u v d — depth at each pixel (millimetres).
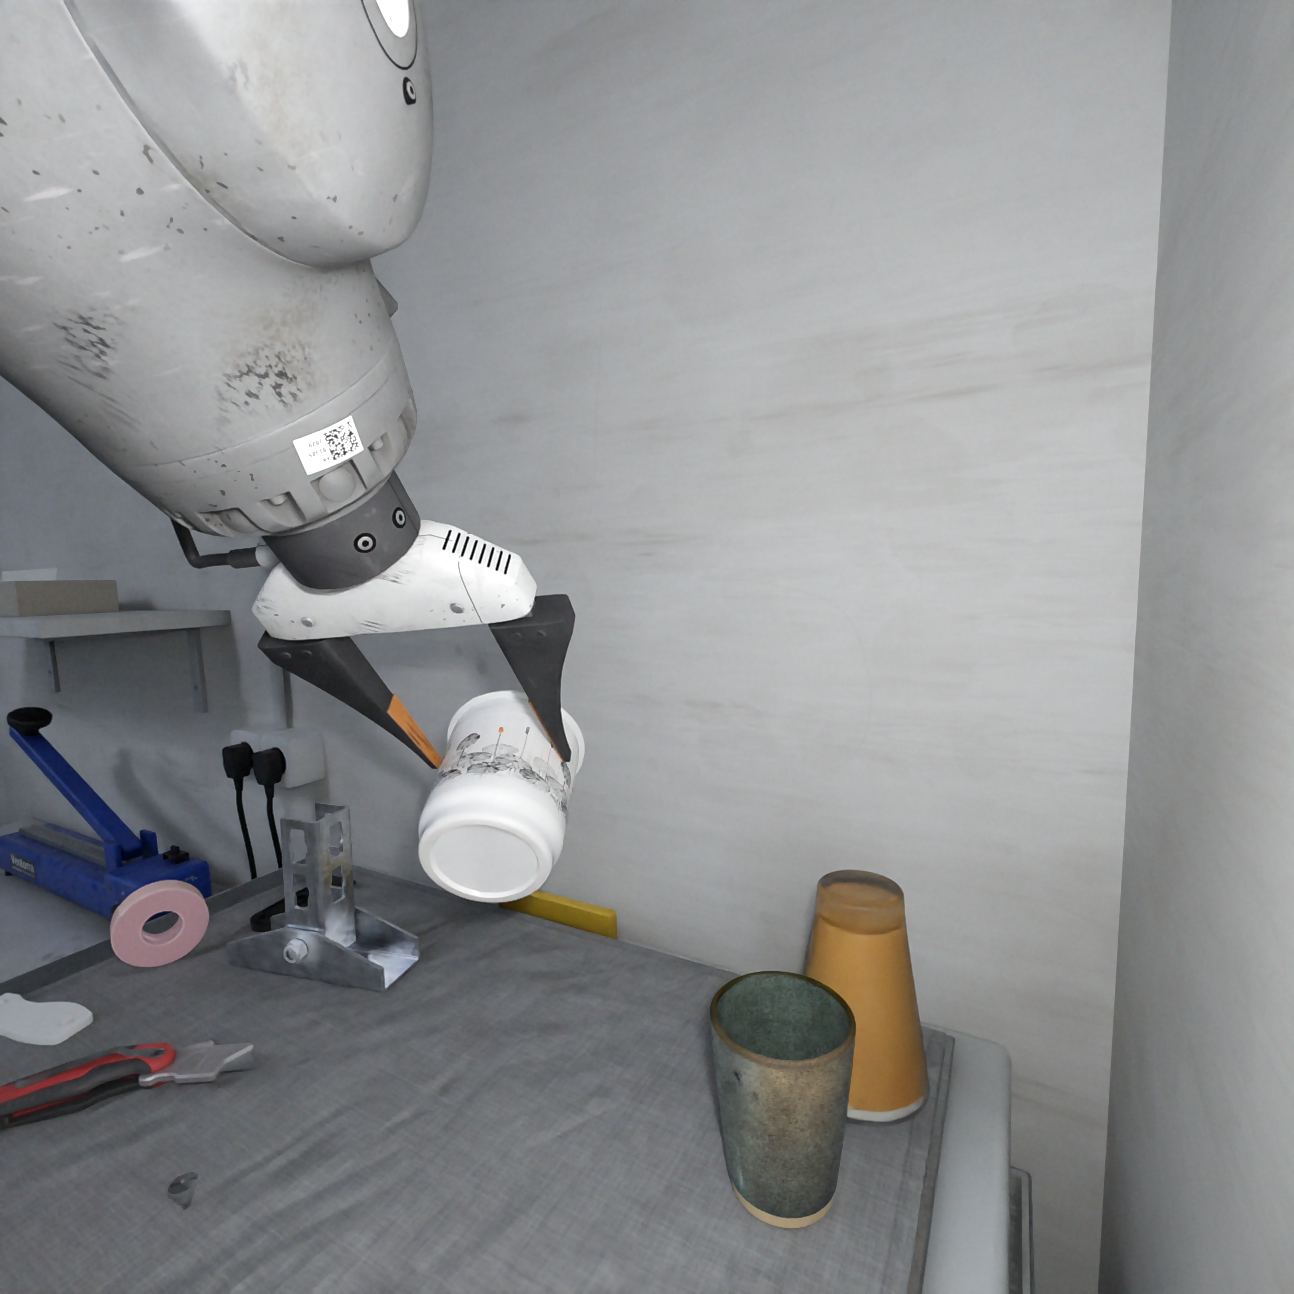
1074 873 487
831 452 537
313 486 215
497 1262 322
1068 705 477
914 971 552
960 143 471
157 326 161
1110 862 476
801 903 593
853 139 504
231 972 571
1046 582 475
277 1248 332
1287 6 220
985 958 524
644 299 601
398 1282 314
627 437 626
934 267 487
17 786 1441
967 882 524
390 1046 475
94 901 925
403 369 231
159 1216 350
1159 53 415
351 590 282
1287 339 210
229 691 1000
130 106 124
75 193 133
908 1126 395
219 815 1053
